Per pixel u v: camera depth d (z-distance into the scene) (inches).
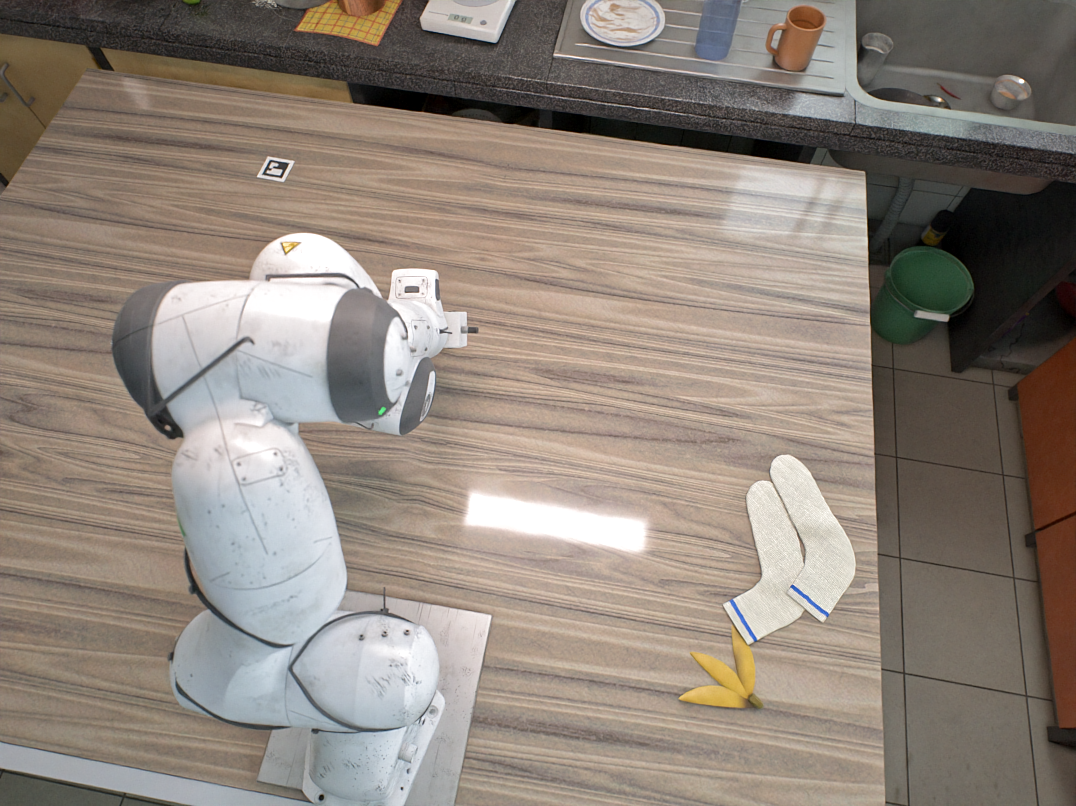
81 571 42.05
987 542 74.95
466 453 45.74
